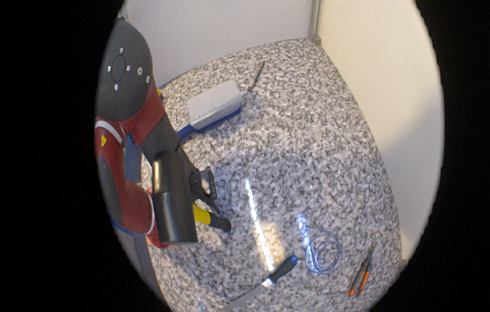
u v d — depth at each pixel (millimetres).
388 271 247
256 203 440
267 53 738
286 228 404
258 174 480
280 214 424
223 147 521
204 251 360
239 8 586
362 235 364
